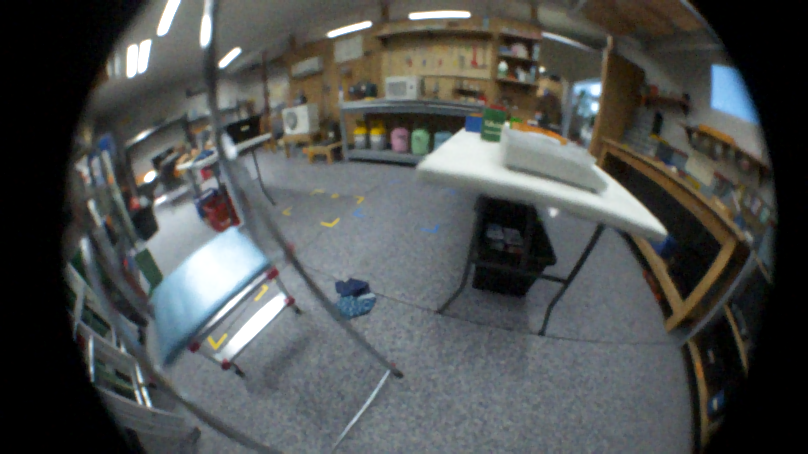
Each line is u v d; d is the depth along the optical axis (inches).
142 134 44.82
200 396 14.66
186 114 85.06
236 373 21.21
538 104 189.37
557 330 32.80
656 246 39.24
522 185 15.49
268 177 99.64
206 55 5.12
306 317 34.87
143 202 46.67
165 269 35.76
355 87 91.55
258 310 34.09
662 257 36.80
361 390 25.13
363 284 42.67
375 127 104.80
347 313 35.73
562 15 56.12
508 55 66.14
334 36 87.00
